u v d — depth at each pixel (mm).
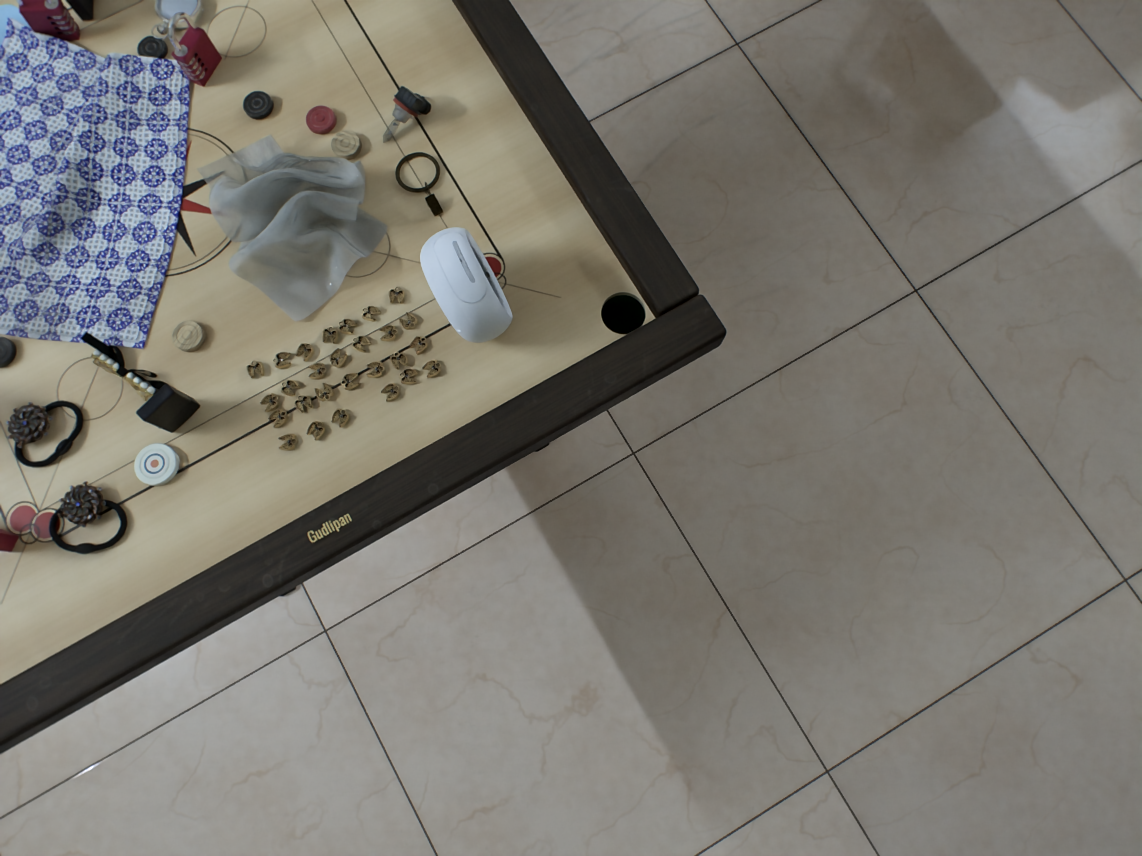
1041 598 1409
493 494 1459
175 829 1341
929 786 1344
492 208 857
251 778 1357
